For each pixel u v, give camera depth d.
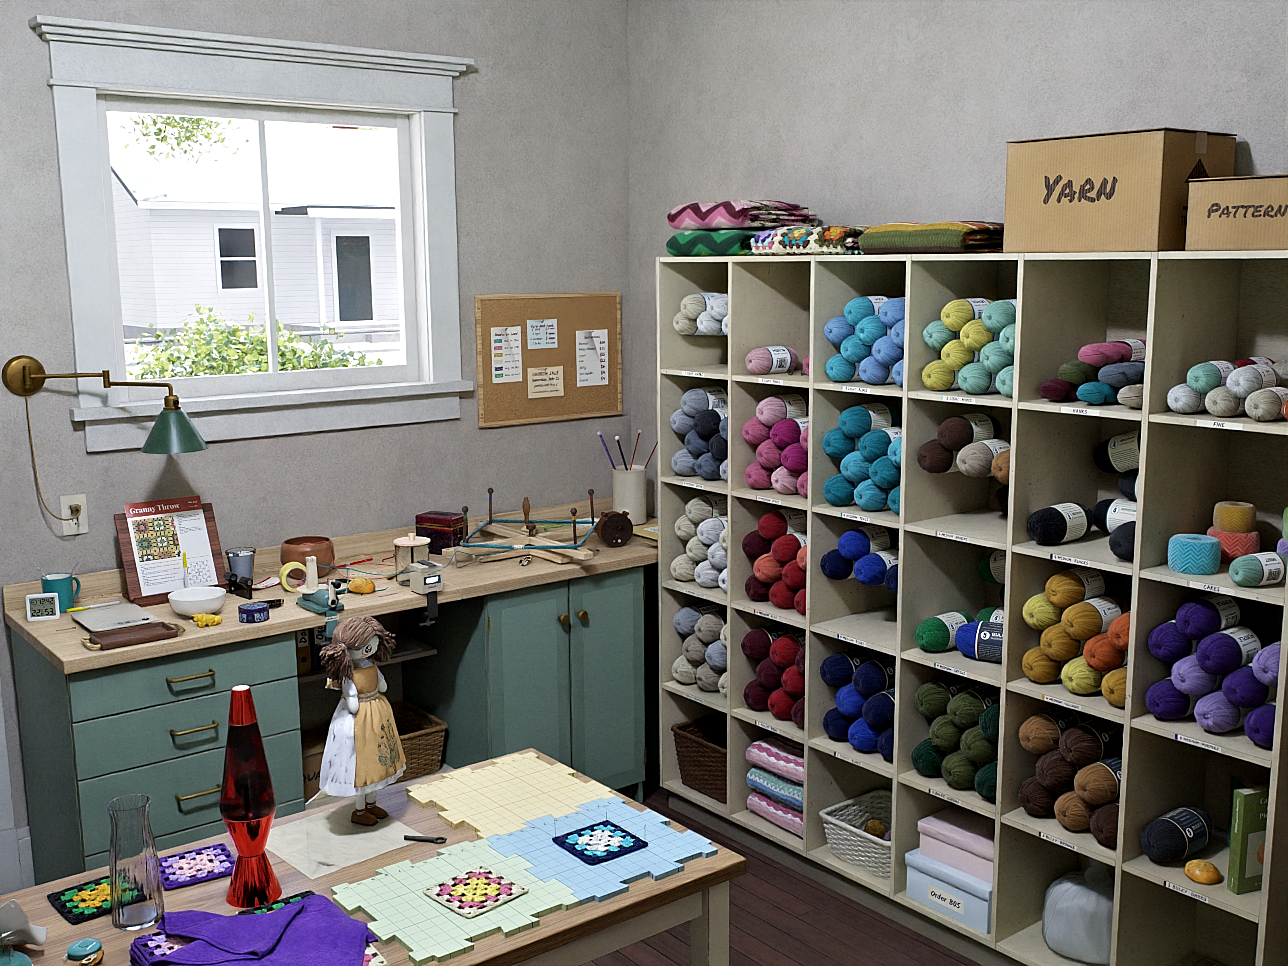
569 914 2.147
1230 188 2.686
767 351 3.849
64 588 3.569
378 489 4.294
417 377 4.403
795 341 4.011
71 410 3.646
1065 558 3.031
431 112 4.211
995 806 3.322
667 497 4.217
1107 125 3.238
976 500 3.582
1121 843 3.000
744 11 4.189
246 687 2.159
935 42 3.617
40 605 3.495
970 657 3.413
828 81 3.942
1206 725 2.829
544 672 4.069
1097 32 3.231
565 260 4.629
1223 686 2.803
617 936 2.222
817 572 3.718
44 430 3.633
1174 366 2.863
